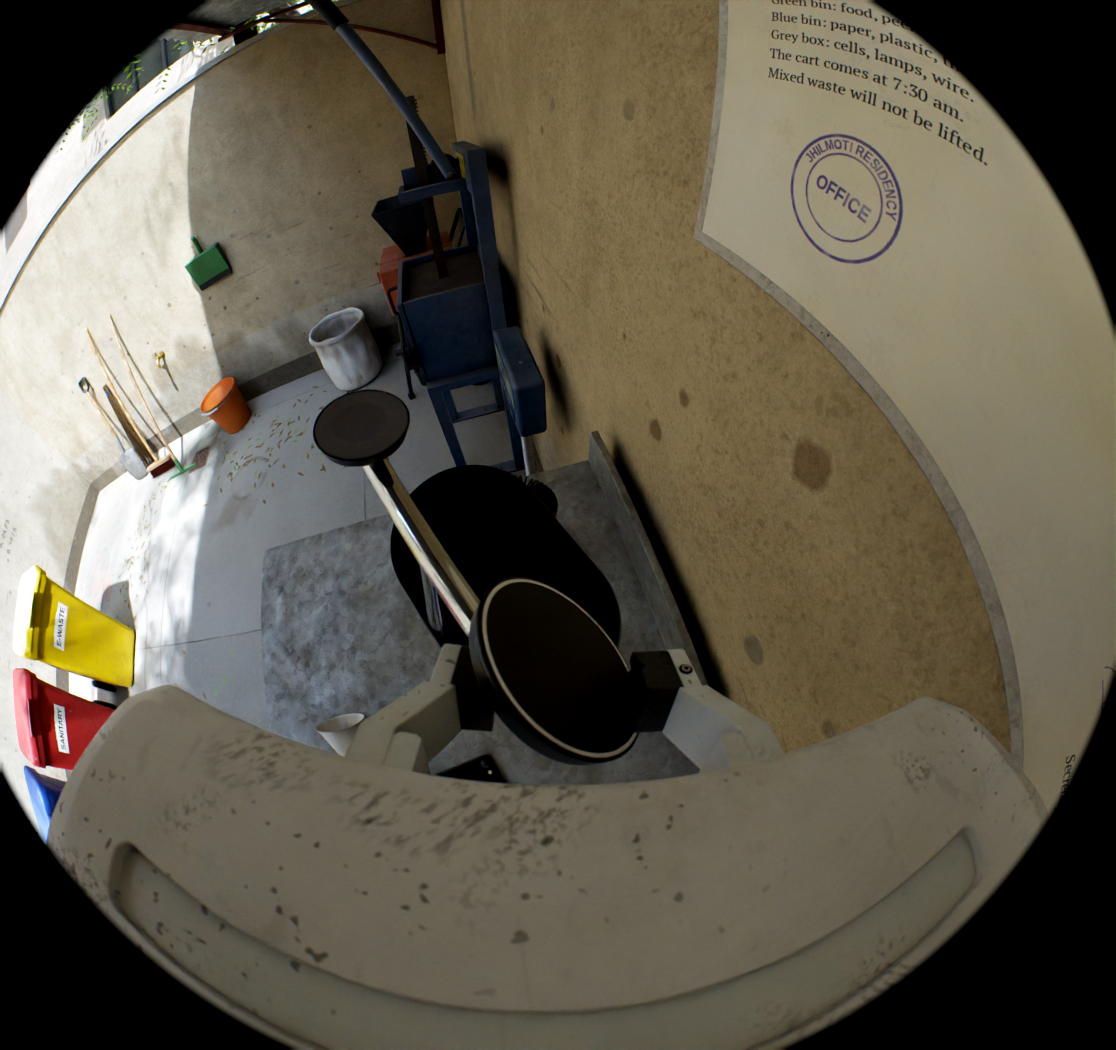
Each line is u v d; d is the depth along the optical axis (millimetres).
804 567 214
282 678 423
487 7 240
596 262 403
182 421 1874
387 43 589
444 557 113
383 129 1020
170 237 894
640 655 90
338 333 1885
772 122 95
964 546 85
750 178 136
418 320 918
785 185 117
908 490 120
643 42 118
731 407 258
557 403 865
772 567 252
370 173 1205
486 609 87
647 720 81
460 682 78
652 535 499
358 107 864
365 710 407
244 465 1733
